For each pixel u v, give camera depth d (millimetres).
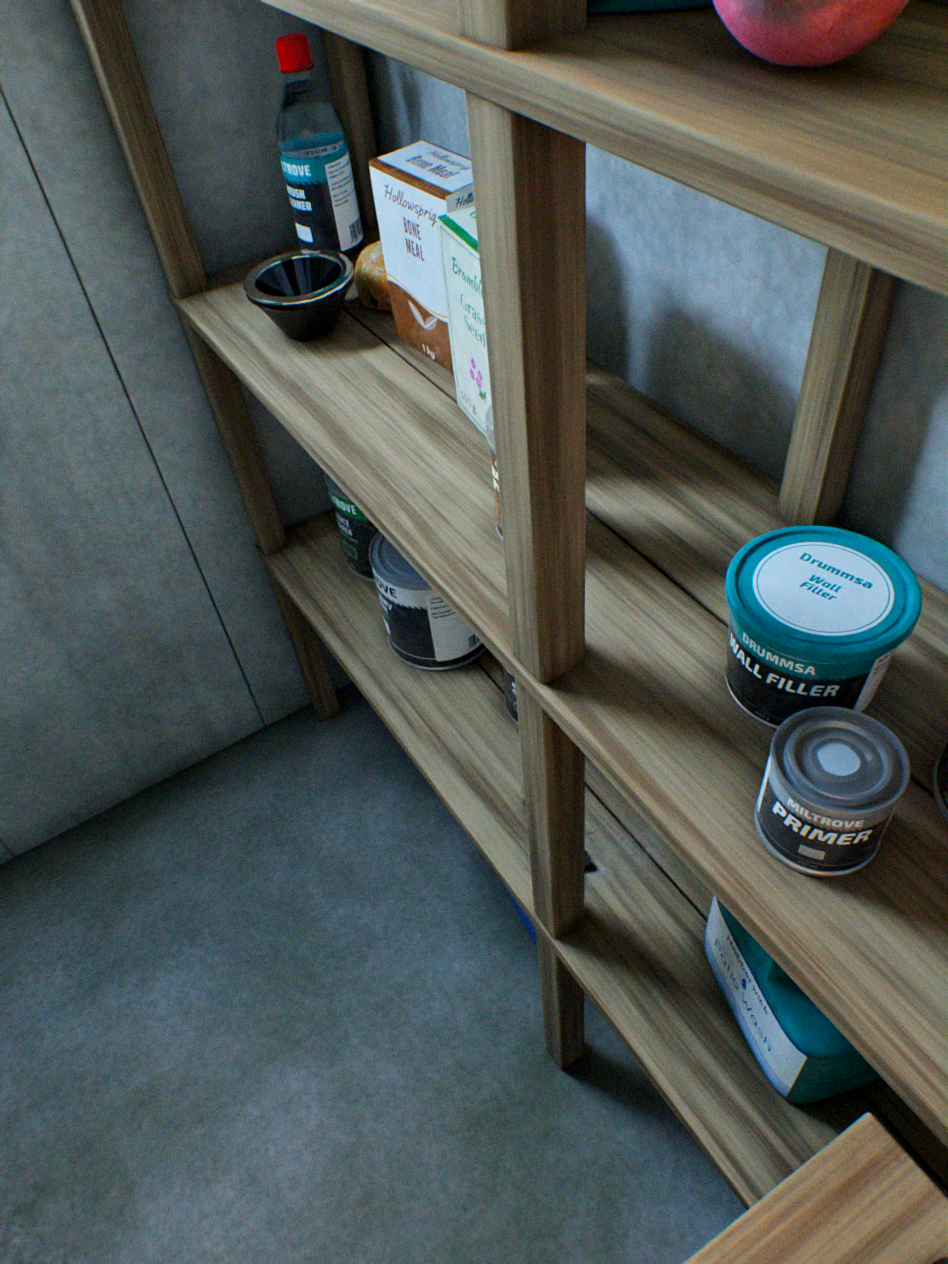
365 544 1326
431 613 1170
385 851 1556
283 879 1540
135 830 1634
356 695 1790
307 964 1437
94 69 973
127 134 996
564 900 934
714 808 592
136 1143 1288
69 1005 1432
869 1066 808
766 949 544
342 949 1448
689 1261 442
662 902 1000
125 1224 1223
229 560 1476
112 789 1643
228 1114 1302
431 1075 1309
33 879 1588
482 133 419
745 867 563
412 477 852
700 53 353
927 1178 455
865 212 266
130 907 1534
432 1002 1378
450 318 846
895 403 672
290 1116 1292
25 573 1302
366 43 463
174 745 1659
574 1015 1173
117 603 1413
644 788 607
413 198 854
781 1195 456
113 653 1466
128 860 1595
